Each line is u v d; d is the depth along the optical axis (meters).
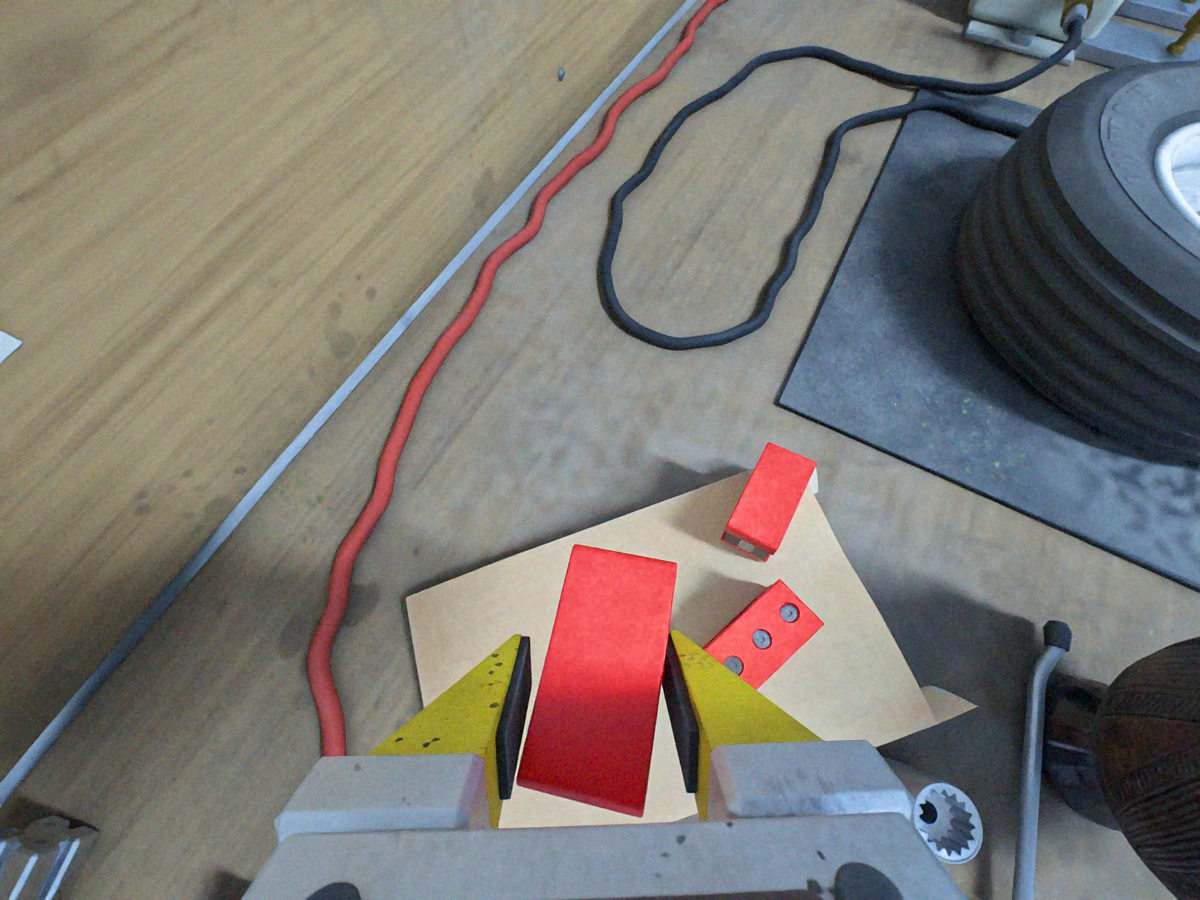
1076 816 0.220
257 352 0.257
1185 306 0.219
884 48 0.475
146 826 0.225
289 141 0.223
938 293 0.340
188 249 0.206
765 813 0.059
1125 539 0.267
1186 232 0.228
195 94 0.184
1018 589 0.262
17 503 0.190
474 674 0.094
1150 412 0.256
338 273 0.280
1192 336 0.223
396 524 0.284
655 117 0.434
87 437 0.203
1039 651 0.249
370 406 0.316
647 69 0.465
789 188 0.394
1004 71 0.457
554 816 0.208
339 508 0.288
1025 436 0.294
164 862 0.219
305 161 0.234
